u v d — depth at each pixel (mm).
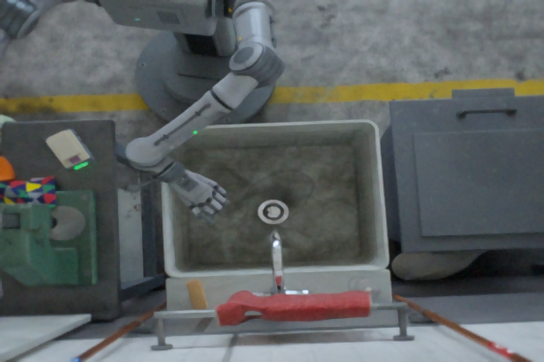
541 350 1015
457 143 1886
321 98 2599
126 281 2326
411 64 2613
